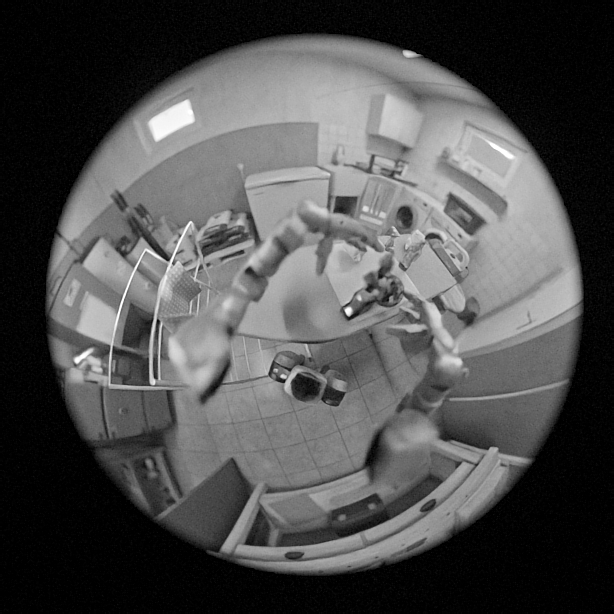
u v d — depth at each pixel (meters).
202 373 0.102
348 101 0.612
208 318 0.146
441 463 0.466
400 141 0.978
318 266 0.278
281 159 1.262
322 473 0.670
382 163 1.266
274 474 0.643
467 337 0.970
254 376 1.056
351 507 0.338
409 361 1.128
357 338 1.242
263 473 0.636
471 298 1.243
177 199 1.066
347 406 0.969
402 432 0.091
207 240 1.379
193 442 0.664
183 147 0.571
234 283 0.250
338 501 0.383
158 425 0.491
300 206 0.207
